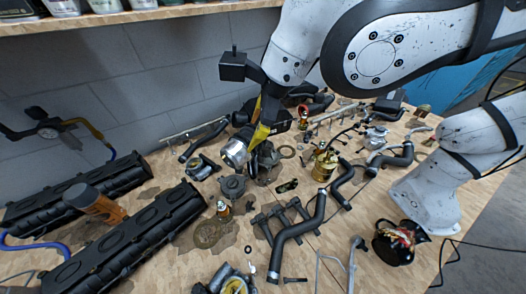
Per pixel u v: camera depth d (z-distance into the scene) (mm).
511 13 126
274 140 901
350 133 918
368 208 613
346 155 803
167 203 538
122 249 465
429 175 529
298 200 594
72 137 621
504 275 1077
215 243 547
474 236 1244
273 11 796
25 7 330
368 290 451
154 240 499
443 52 147
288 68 268
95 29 537
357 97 199
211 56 770
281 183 704
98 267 422
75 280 402
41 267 519
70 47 532
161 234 509
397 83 171
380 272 478
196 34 689
